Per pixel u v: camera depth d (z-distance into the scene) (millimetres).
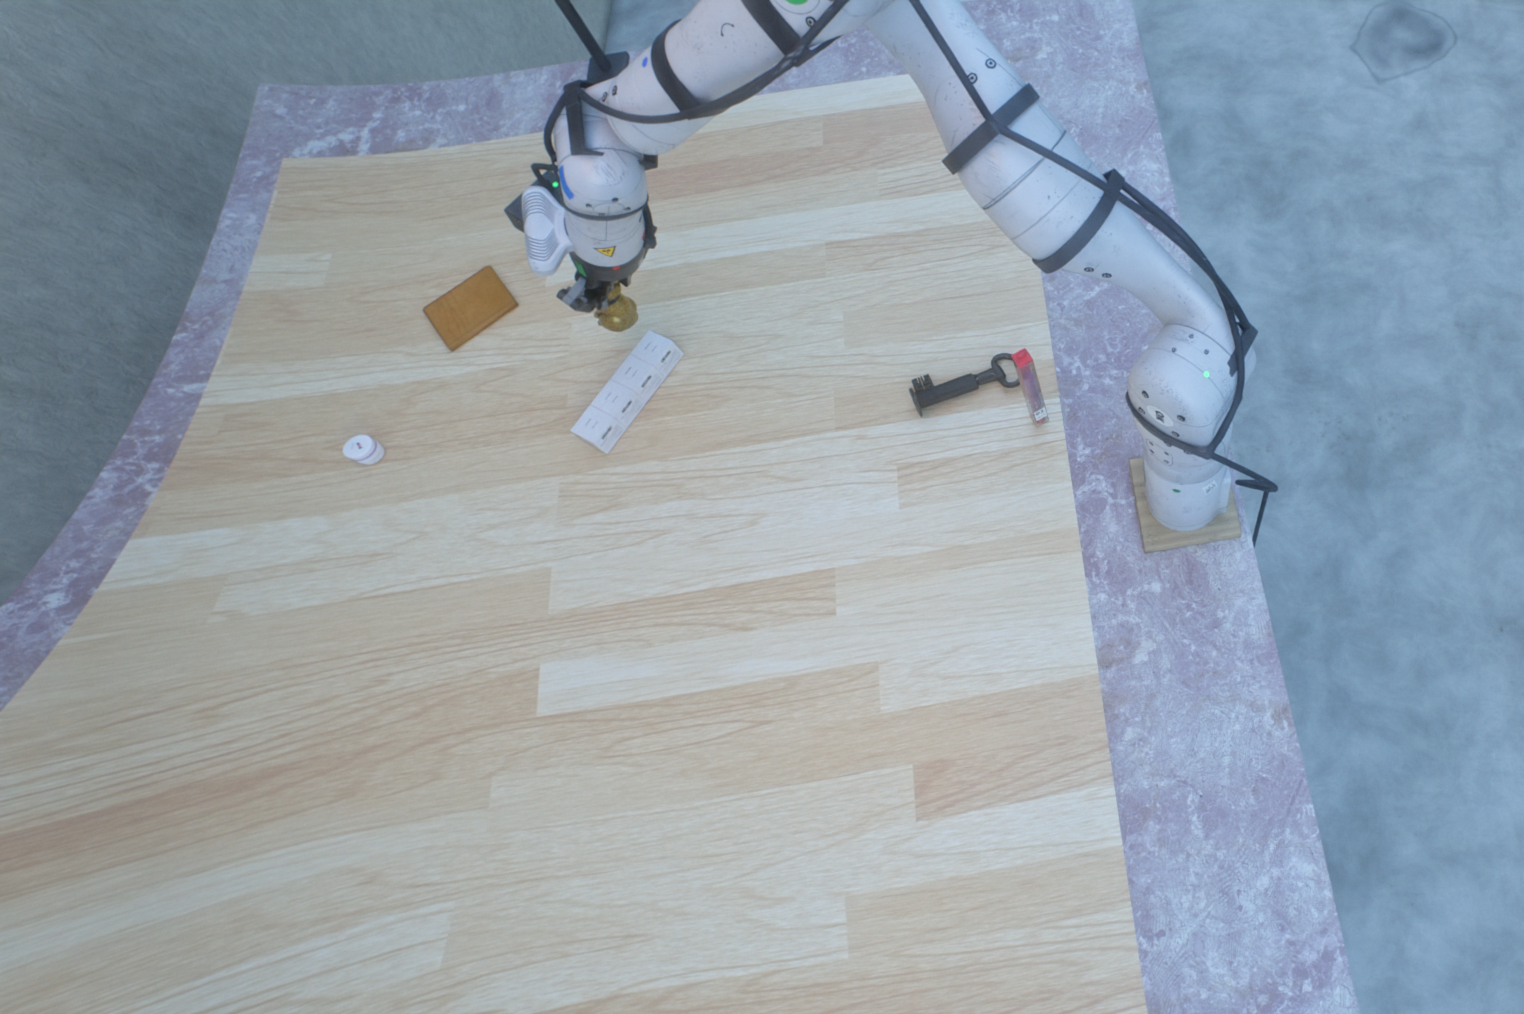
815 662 1022
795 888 926
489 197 1294
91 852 954
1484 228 2358
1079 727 992
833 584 1058
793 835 947
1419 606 1948
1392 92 2550
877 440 1134
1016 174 695
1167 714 999
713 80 688
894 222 1272
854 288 1227
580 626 1037
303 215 1279
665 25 2668
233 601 1049
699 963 896
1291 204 2391
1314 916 918
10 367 1197
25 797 977
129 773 980
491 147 1334
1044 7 1446
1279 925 915
